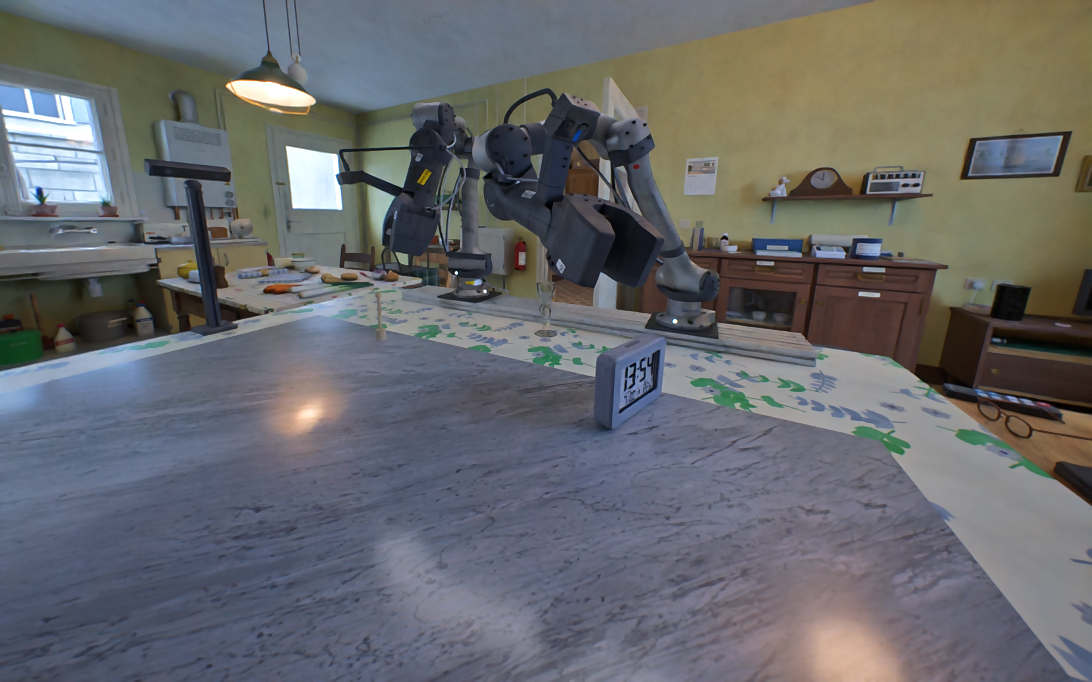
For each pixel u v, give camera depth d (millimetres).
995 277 1922
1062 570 247
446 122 676
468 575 238
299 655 194
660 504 299
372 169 4278
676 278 684
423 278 2014
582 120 340
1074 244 1774
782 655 196
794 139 2257
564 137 354
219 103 3127
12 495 303
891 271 1807
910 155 2012
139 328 2481
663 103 2599
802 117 2221
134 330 2640
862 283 1870
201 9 2129
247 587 229
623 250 350
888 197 1967
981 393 846
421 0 2021
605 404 397
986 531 277
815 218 2264
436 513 288
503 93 3241
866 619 214
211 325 733
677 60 2513
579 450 368
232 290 1500
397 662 192
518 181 455
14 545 257
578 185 5225
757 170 2378
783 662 193
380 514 287
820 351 656
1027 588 234
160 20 2254
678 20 2201
